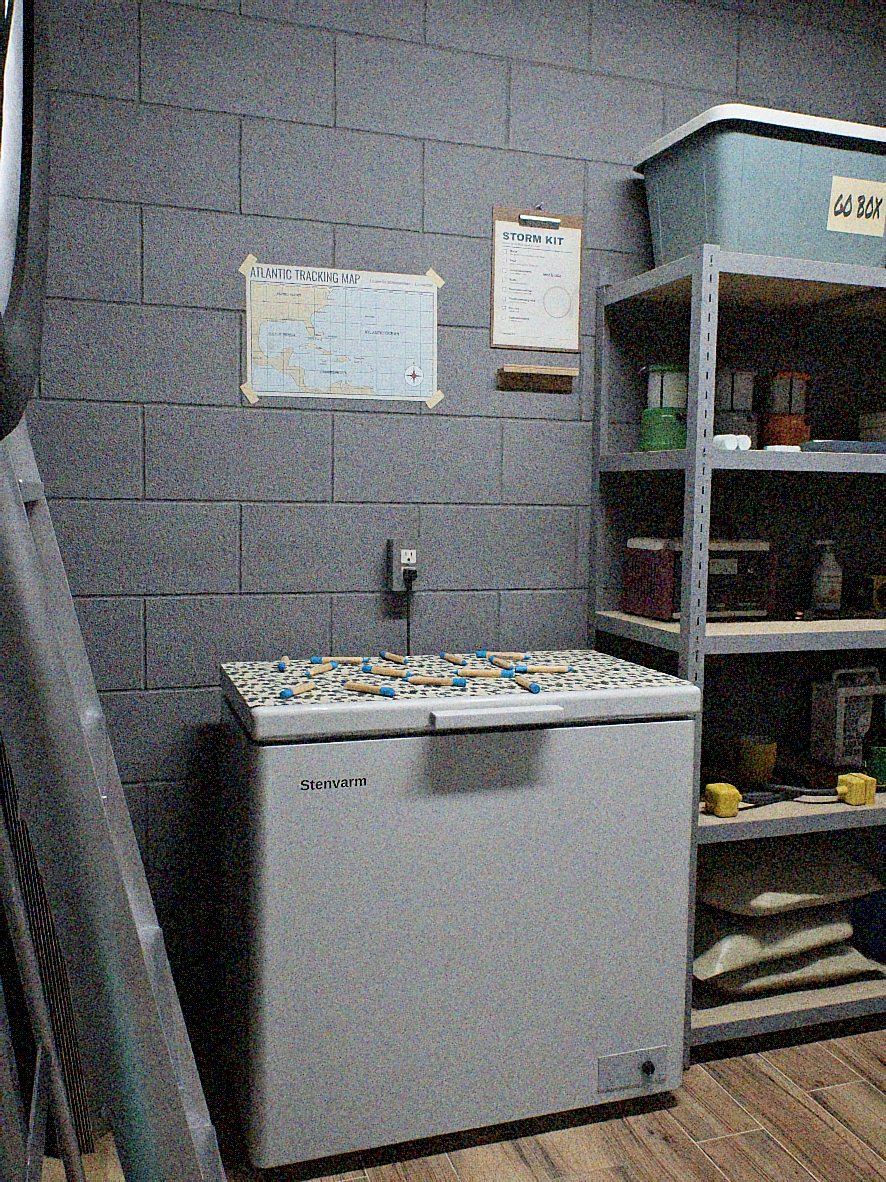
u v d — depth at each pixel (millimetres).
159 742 2223
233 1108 2015
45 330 2081
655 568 2335
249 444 2229
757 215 2135
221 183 2164
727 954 2253
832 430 2704
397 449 2335
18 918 1342
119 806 1371
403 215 2293
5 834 1330
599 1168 1852
